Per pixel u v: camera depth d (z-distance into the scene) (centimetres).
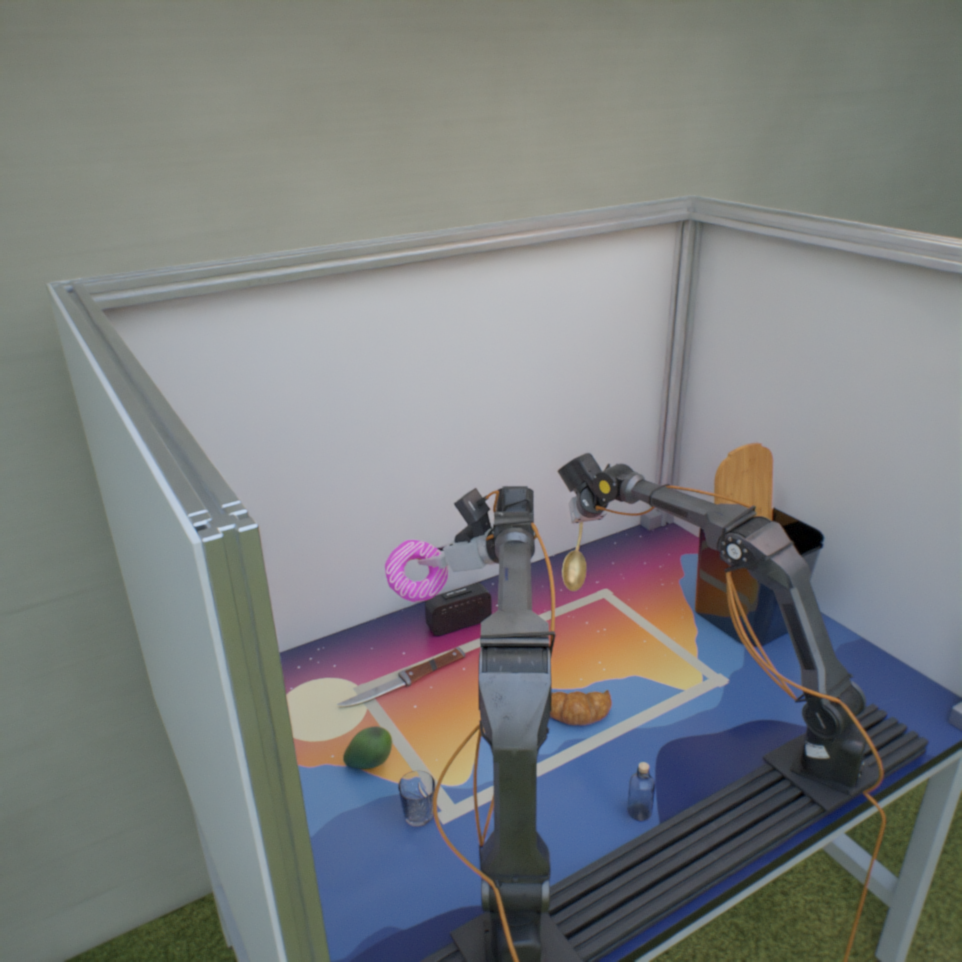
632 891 117.0
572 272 170.9
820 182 211.2
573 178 174.6
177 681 98.9
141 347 133.3
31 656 156.3
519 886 101.2
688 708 153.0
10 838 169.0
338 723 151.8
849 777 130.3
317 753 145.5
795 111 197.8
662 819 131.4
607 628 174.5
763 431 178.8
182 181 137.5
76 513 150.0
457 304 159.9
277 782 69.9
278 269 136.6
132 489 85.7
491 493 126.2
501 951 101.6
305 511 160.5
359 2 140.4
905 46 207.5
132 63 127.7
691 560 196.6
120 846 183.2
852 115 207.6
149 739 176.2
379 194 155.0
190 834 191.6
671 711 152.5
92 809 175.9
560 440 187.1
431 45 149.2
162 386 137.4
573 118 169.1
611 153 176.8
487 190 165.7
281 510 157.7
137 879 189.1
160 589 87.2
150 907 194.1
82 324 103.6
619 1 164.1
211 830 113.4
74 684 162.8
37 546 148.9
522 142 165.5
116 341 97.1
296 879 75.6
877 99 209.8
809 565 161.5
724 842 125.9
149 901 193.3
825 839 133.9
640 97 175.0
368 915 118.1
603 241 171.8
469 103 156.9
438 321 159.2
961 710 146.0
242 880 90.4
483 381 170.0
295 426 152.5
